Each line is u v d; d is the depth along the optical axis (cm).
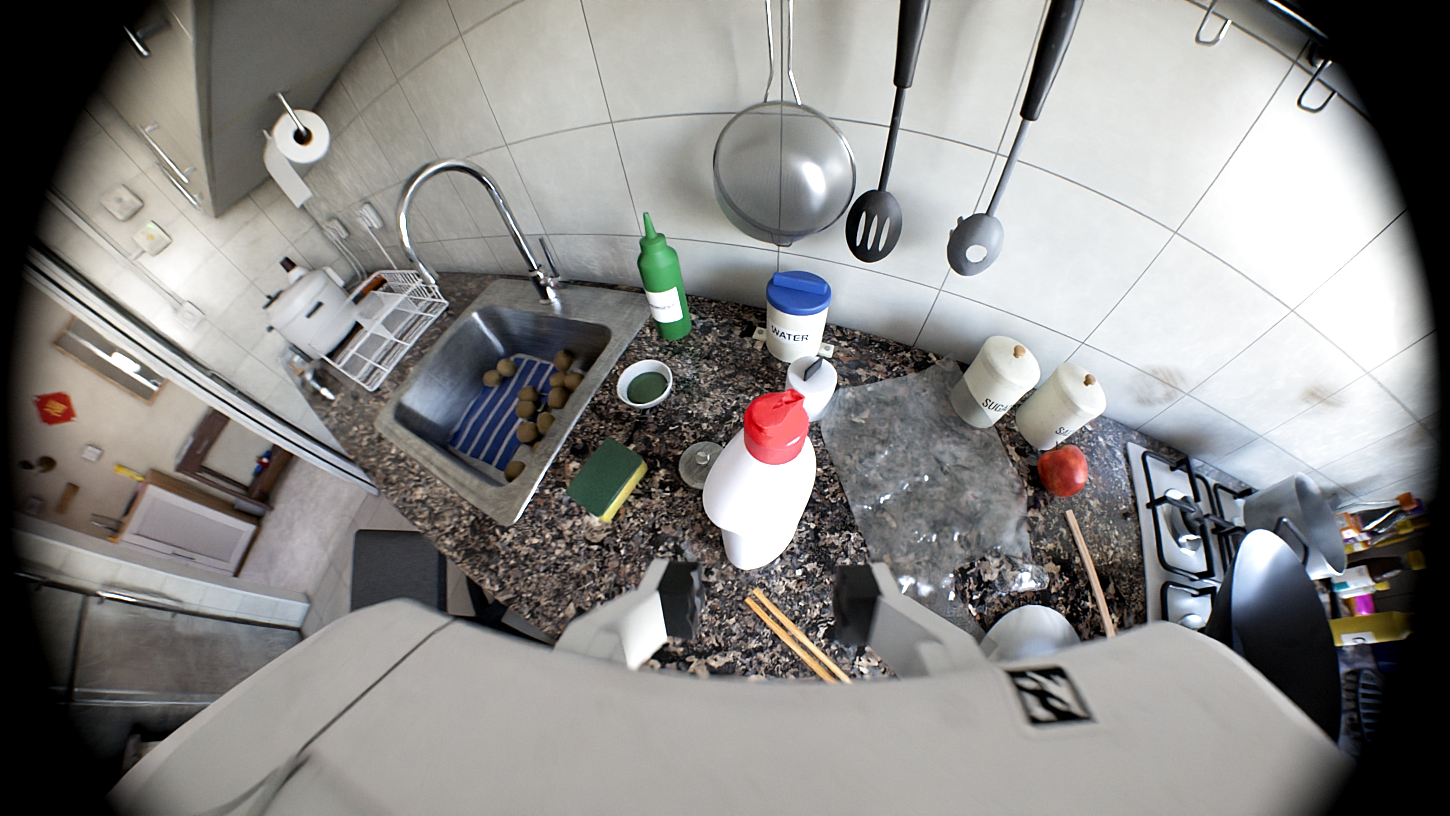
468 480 45.8
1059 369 33.9
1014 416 43.3
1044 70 13.1
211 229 45.8
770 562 37.3
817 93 27.0
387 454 50.6
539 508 42.9
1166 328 25.3
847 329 54.5
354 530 135.9
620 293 64.3
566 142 41.0
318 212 78.2
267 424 83.2
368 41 24.6
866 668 30.2
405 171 52.5
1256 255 12.1
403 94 34.8
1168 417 33.2
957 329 45.1
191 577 53.7
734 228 46.9
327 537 134.3
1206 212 13.9
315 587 118.1
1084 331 33.6
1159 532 28.3
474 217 61.5
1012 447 40.8
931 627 6.1
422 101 36.2
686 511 41.3
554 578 37.9
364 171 54.4
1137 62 9.8
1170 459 35.0
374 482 47.5
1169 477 33.0
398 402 57.5
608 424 48.8
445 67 30.5
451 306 73.4
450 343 66.4
